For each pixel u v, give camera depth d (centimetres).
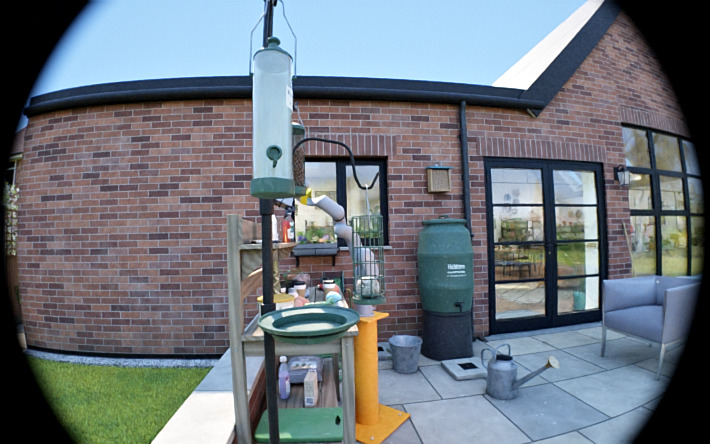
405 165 333.7
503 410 186.5
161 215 303.4
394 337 276.0
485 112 346.7
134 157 301.7
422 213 334.1
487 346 308.0
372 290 70.8
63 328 286.4
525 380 191.7
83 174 294.6
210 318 305.7
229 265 108.2
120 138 300.4
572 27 457.3
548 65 350.4
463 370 244.8
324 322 65.6
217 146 312.0
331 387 173.9
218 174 311.3
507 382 200.5
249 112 316.7
